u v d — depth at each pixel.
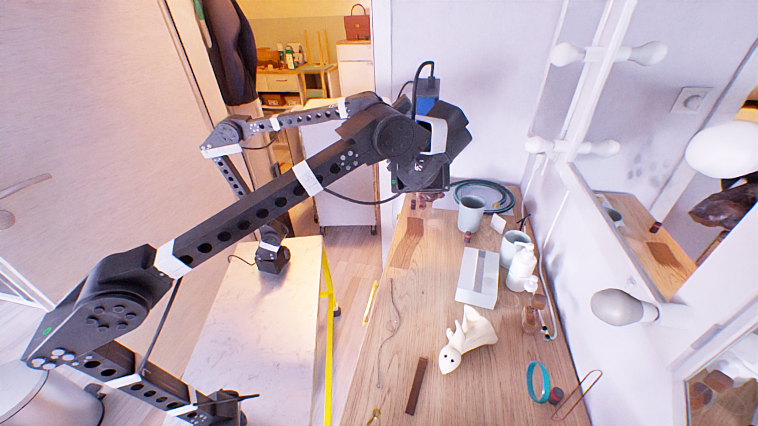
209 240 0.356
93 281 0.333
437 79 0.477
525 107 1.065
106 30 0.946
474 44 0.987
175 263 0.352
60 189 0.875
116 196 1.028
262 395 0.772
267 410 0.743
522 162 1.187
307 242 1.262
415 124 0.369
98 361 0.409
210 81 1.381
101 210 0.987
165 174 1.201
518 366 0.634
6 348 1.551
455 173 1.282
